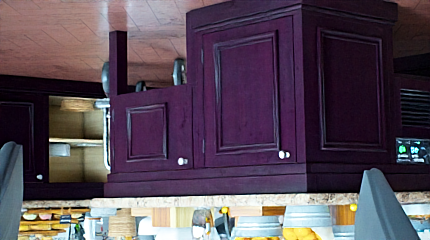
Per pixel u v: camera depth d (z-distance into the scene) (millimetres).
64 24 4631
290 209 3843
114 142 4787
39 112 6583
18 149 161
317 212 3802
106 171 7232
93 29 4784
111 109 4820
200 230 4246
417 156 4333
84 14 4394
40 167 6555
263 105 3989
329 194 3768
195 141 4313
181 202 4246
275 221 4062
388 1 4228
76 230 7838
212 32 4273
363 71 4097
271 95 3956
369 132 4094
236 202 3975
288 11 3903
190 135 4340
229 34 4168
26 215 6578
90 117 7426
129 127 4681
